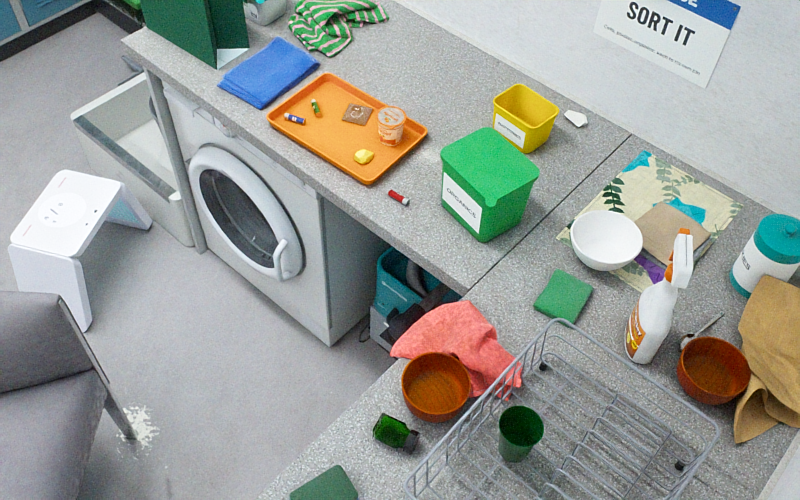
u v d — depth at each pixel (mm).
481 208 1501
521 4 1819
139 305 2538
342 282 2252
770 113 1552
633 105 1771
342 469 1242
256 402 2339
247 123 1776
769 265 1436
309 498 1211
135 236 2715
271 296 2532
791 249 1405
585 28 1735
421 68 1922
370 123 1790
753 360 1356
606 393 1382
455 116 1819
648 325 1337
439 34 2009
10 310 1674
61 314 1708
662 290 1306
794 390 1359
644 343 1365
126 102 2846
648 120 1768
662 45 1625
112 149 2622
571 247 1585
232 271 2638
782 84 1498
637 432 1338
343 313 2381
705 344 1397
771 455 1321
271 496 1244
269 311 2543
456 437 1237
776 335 1450
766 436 1342
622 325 1473
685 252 1243
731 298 1522
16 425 1753
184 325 2498
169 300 2555
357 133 1767
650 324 1334
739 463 1310
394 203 1643
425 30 2017
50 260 2295
